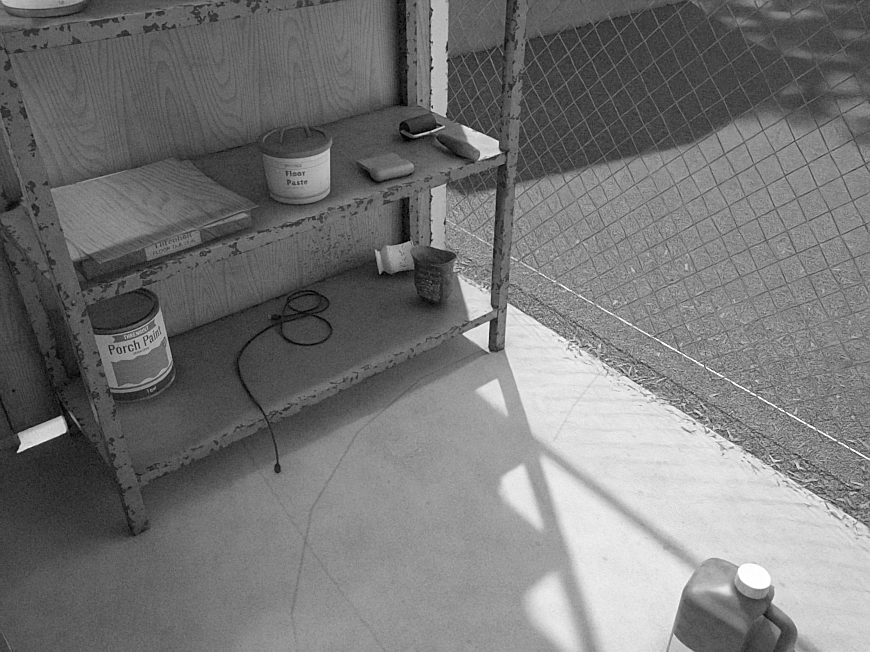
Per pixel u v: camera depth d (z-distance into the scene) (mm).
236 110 1759
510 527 1614
